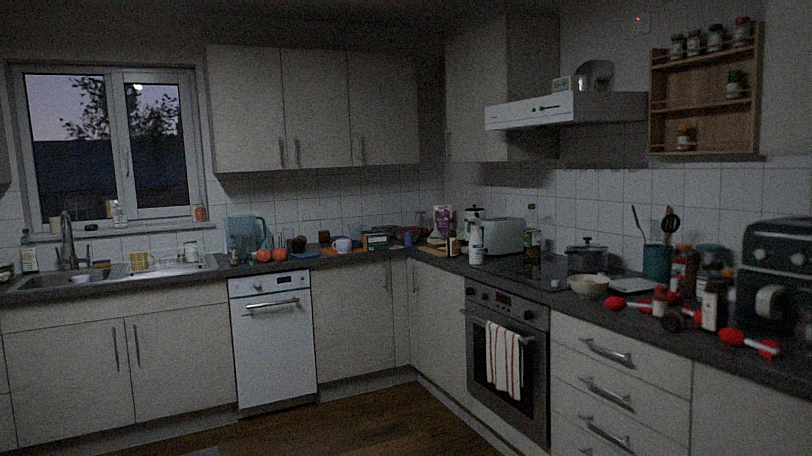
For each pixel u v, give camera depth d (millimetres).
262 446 2687
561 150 2682
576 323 1878
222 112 2909
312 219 3496
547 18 2581
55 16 2816
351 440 2708
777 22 1406
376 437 2727
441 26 3651
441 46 3717
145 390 2676
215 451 2646
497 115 2394
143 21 2987
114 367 2606
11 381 2434
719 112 1909
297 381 2990
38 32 2793
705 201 1988
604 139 2414
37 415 2492
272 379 2929
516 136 2579
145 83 3133
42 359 2476
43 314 2458
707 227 1990
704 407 1442
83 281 2762
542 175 2836
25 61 2857
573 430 1946
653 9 2125
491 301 2332
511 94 2542
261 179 3342
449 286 2730
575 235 2647
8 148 2793
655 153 2080
